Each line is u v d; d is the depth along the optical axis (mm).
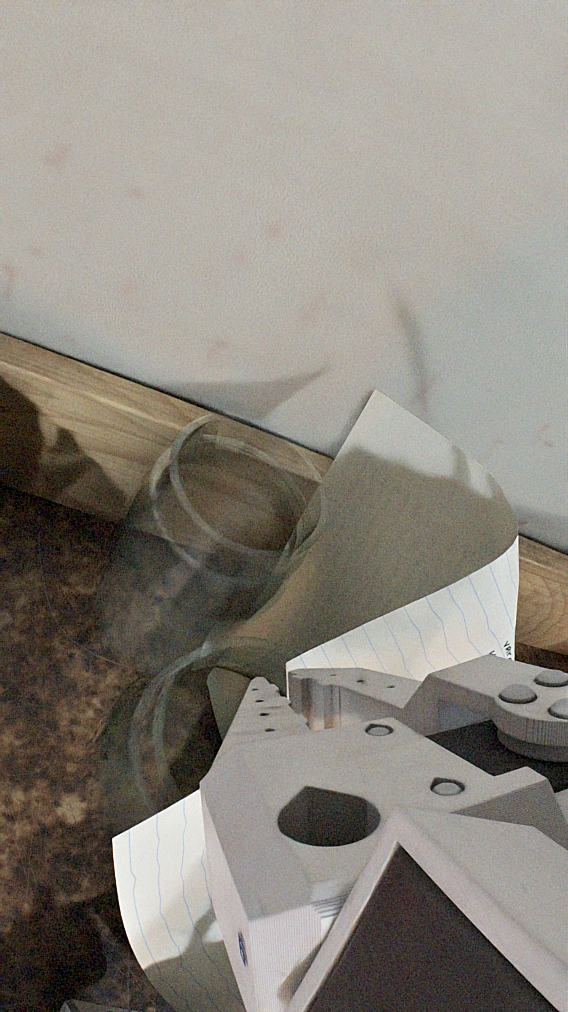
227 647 310
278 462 277
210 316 251
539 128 175
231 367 273
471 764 72
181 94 174
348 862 52
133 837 104
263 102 176
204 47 161
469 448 310
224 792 74
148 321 253
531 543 346
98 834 224
